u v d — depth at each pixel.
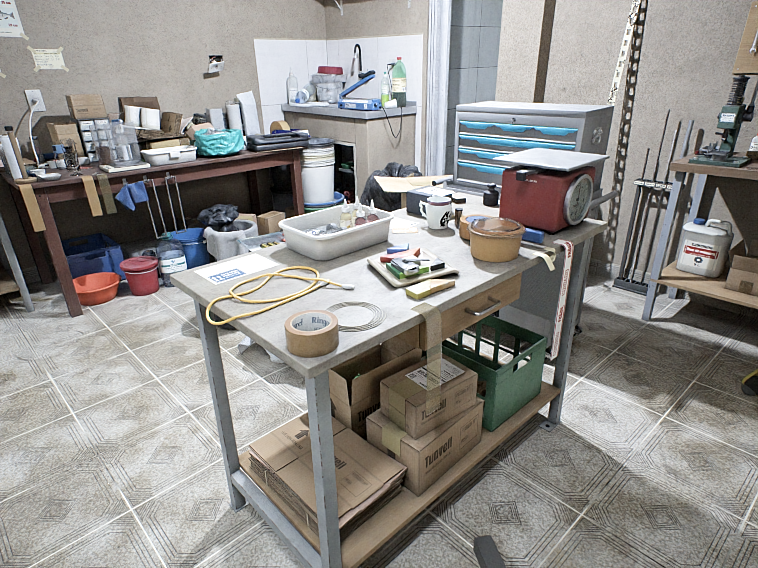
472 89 4.248
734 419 1.937
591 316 2.700
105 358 2.415
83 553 1.468
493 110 2.157
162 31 3.370
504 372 1.566
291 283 1.210
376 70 3.906
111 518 1.573
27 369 2.346
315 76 4.038
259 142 3.240
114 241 3.252
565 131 1.968
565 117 1.953
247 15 3.722
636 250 2.914
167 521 1.555
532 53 2.971
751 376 2.028
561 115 1.961
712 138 2.557
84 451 1.844
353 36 3.988
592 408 2.002
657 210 2.768
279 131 3.865
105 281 3.117
